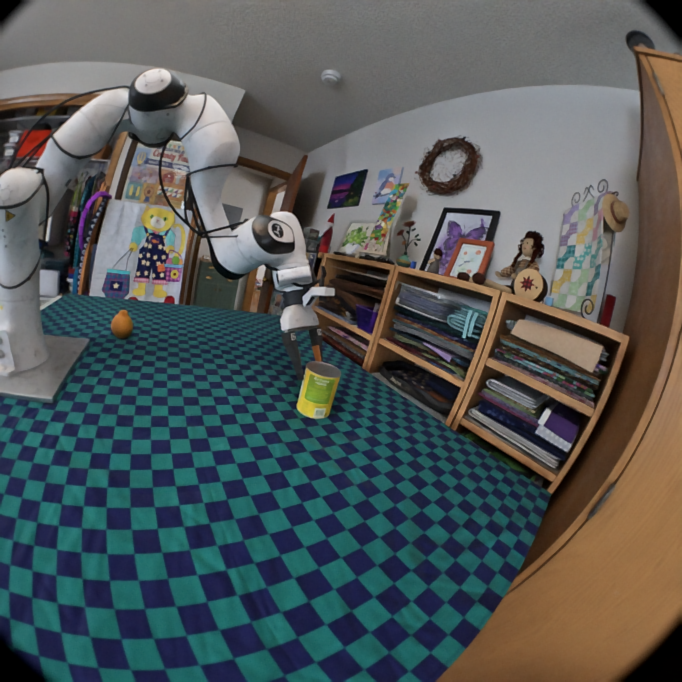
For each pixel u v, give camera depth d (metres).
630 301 0.466
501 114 0.819
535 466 0.489
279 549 0.221
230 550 0.200
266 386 0.601
